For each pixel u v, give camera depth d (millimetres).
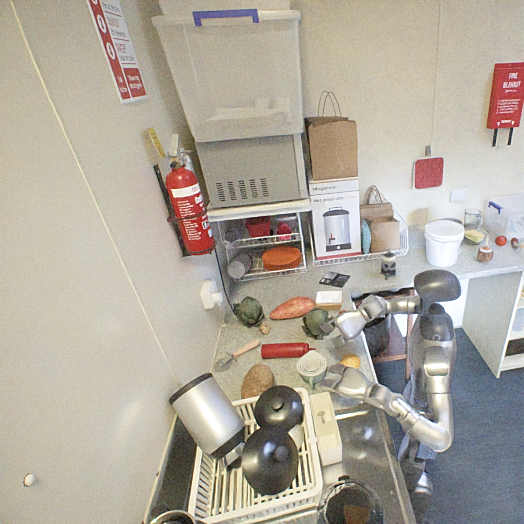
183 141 1302
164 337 930
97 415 614
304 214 2055
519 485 1701
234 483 883
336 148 1635
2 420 428
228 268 1623
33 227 523
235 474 909
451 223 1846
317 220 1782
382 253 1983
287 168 1379
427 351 1005
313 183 1684
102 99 765
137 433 735
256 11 1031
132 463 700
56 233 571
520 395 2160
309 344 1367
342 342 1076
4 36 502
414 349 1068
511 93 1851
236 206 1451
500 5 1677
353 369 1013
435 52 1735
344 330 1051
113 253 735
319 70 1689
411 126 1902
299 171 1393
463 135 1976
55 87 611
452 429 918
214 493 898
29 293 500
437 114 1892
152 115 1036
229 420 883
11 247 478
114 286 723
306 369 1162
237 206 1450
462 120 1932
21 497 437
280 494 875
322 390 1170
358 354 1308
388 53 1702
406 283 1723
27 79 544
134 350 769
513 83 1825
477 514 1601
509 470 1767
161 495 775
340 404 1118
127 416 706
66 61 651
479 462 1812
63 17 655
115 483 637
